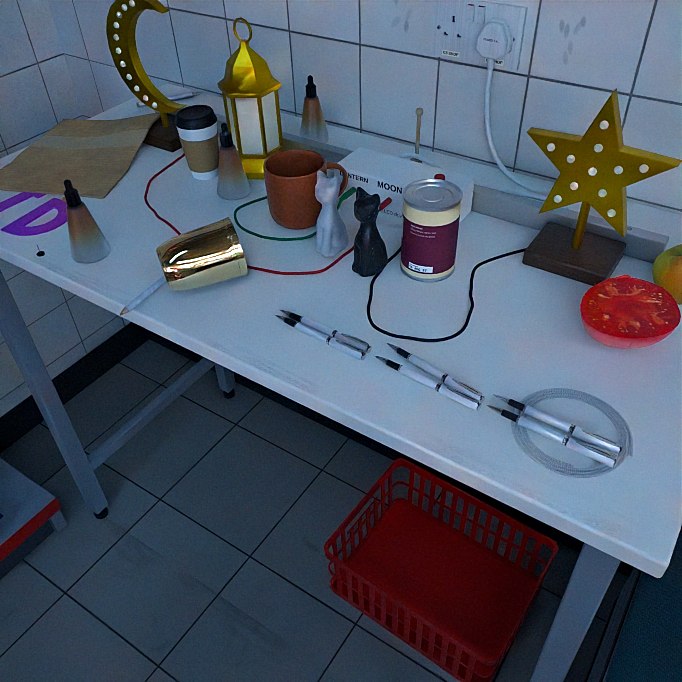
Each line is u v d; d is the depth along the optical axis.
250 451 1.810
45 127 1.606
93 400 1.971
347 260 0.908
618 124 0.757
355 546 1.585
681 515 0.596
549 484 0.624
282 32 1.193
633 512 0.599
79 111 1.668
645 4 0.855
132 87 1.182
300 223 0.950
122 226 0.991
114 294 0.866
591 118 0.975
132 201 1.046
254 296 0.854
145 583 1.530
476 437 0.669
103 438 1.860
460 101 1.076
